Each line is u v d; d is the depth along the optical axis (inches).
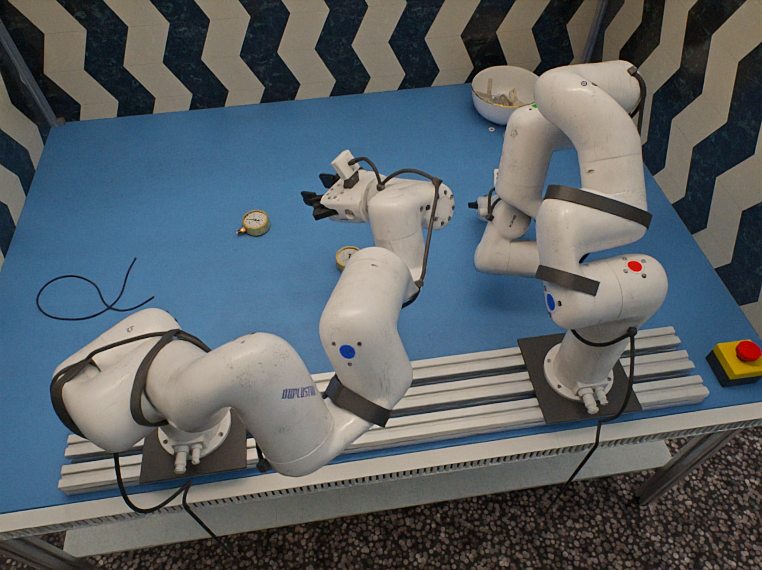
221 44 59.79
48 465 39.71
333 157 59.75
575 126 30.92
